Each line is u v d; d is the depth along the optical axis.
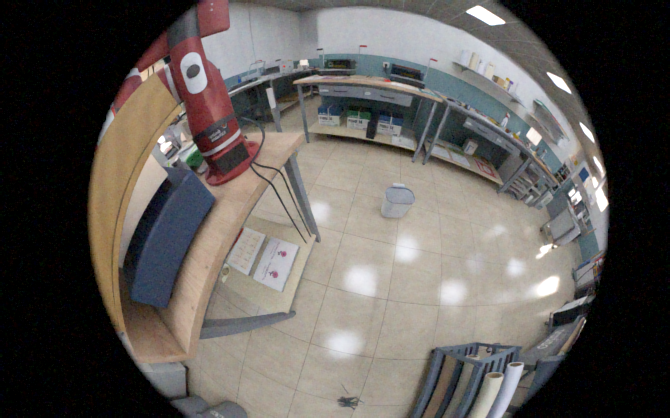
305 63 2.592
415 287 0.970
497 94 0.921
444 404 0.296
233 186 0.302
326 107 1.664
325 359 0.680
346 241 1.166
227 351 0.578
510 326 0.620
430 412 0.252
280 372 0.579
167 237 0.140
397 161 1.752
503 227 1.269
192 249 0.206
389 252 1.124
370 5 1.123
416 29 0.708
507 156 1.559
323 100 1.868
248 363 0.568
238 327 0.294
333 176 1.554
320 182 1.501
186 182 0.173
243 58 1.338
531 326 0.494
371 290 0.965
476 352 0.508
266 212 1.284
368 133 1.638
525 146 0.892
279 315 0.605
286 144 0.395
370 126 1.551
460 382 0.367
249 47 1.253
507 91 0.701
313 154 1.770
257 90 1.789
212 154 0.258
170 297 0.134
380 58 1.208
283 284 0.775
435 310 0.861
